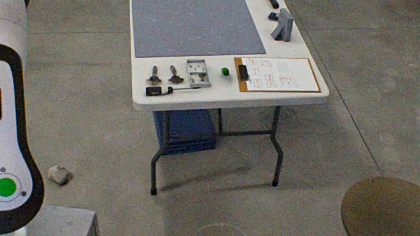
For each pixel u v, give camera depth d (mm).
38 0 3759
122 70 3175
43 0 3765
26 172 620
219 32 2212
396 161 2747
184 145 2624
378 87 3267
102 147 2641
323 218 2402
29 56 3207
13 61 684
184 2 2394
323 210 2440
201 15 2313
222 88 1909
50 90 2965
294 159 2693
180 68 1986
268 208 2421
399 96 3210
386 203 1473
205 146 2668
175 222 2312
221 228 2308
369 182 1526
